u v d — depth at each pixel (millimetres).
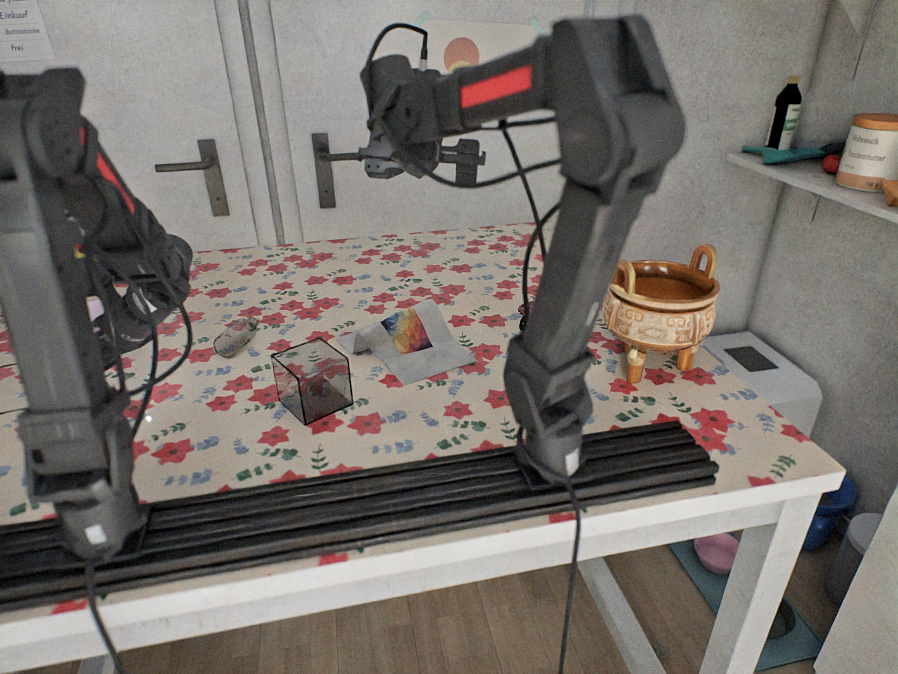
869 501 1689
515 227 1490
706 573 1671
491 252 1345
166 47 1349
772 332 1996
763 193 1875
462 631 1533
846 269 1676
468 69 555
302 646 1505
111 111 1387
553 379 586
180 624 612
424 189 1622
